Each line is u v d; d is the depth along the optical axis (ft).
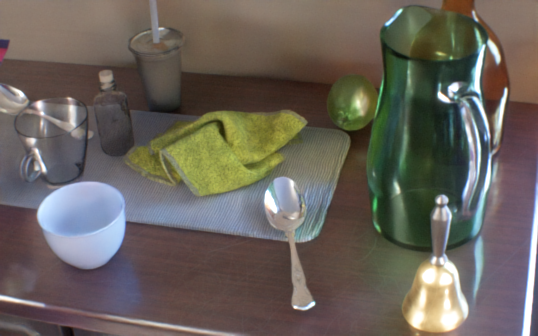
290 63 4.175
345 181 3.571
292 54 4.147
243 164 3.581
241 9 4.083
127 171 3.672
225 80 4.187
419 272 2.924
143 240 3.365
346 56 4.087
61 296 3.156
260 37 4.138
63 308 3.119
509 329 2.925
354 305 3.055
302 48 4.118
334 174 3.587
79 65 4.370
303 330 2.980
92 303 3.123
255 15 4.083
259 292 3.127
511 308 2.997
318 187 3.530
